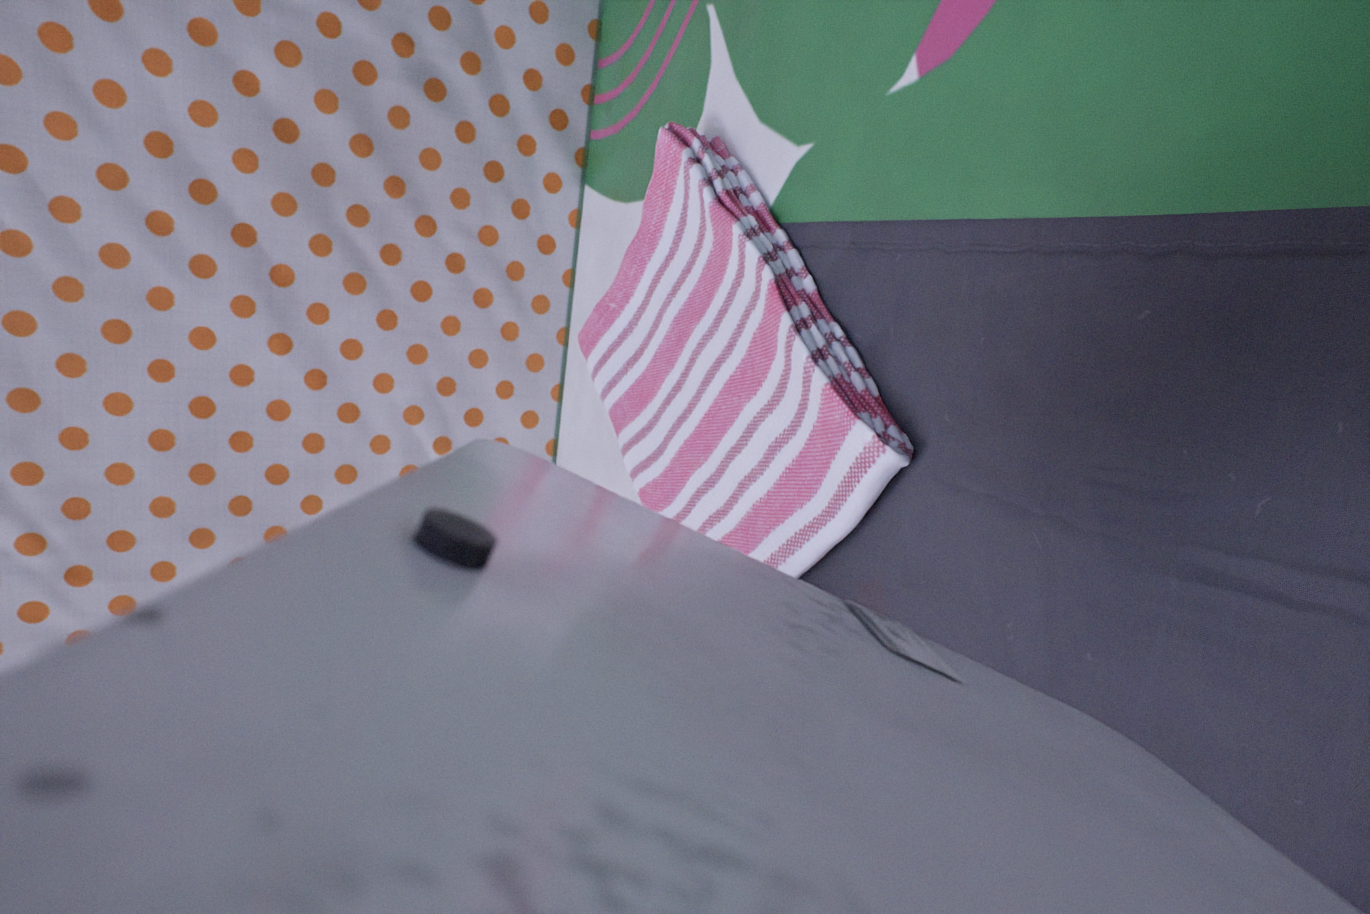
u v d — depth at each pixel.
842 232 0.328
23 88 0.401
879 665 0.063
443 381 0.543
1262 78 0.198
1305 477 0.188
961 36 0.277
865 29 0.318
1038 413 0.249
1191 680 0.209
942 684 0.067
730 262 0.371
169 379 0.462
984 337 0.267
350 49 0.467
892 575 0.302
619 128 0.513
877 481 0.289
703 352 0.397
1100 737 0.078
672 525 0.080
